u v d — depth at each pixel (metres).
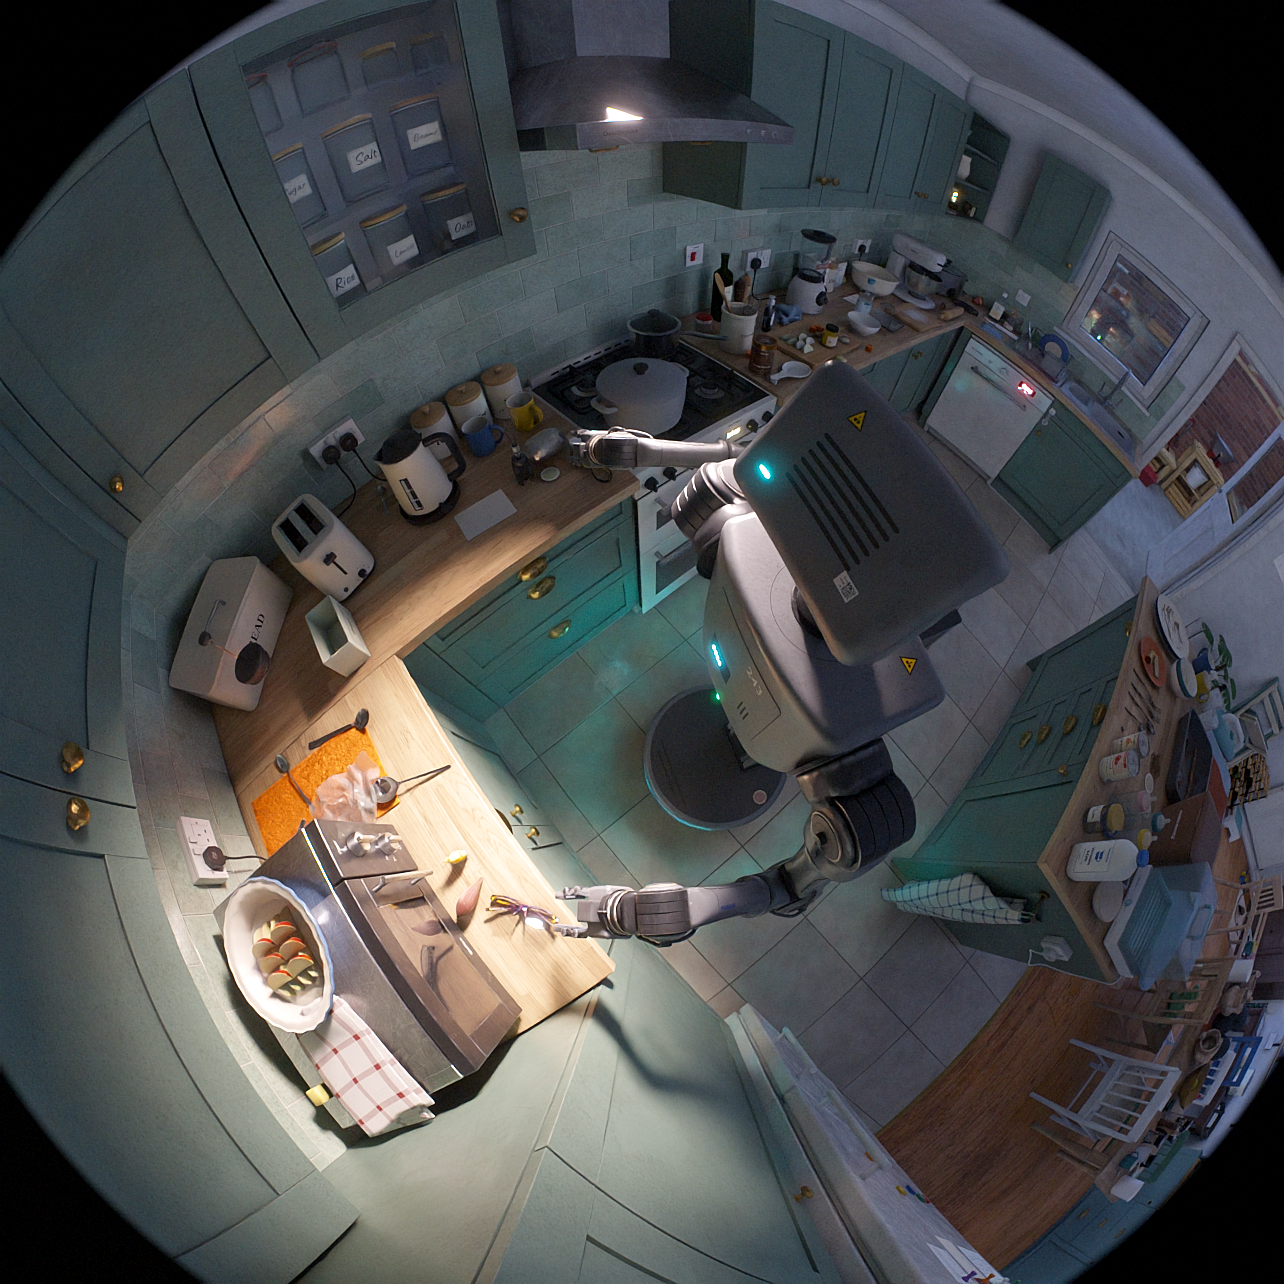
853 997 1.368
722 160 0.684
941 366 2.062
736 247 1.230
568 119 0.362
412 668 1.111
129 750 0.539
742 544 0.470
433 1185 0.214
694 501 0.563
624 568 1.512
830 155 0.687
